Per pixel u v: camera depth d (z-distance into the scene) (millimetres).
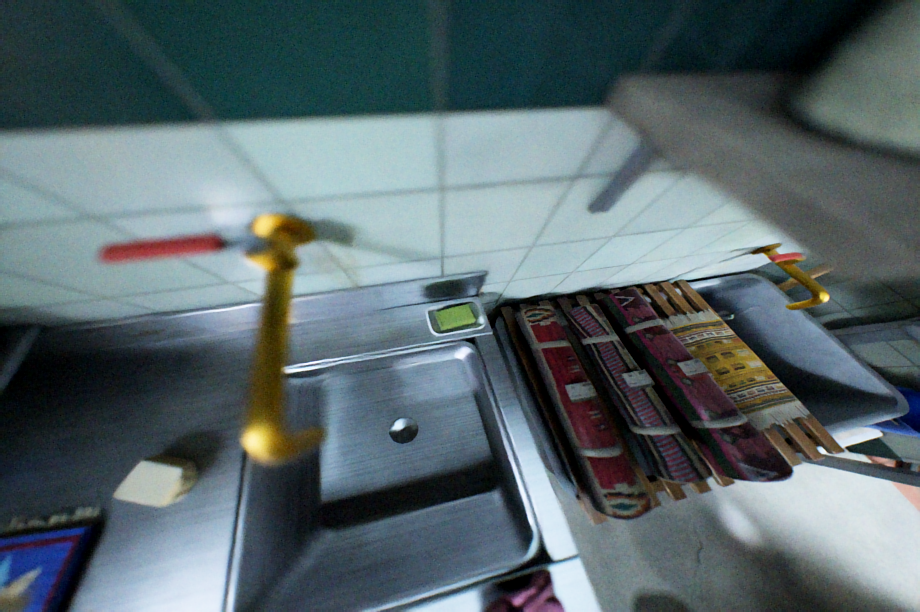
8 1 105
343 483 544
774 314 833
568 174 263
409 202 259
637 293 636
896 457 1019
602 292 795
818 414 675
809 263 961
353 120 174
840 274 105
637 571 905
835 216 102
